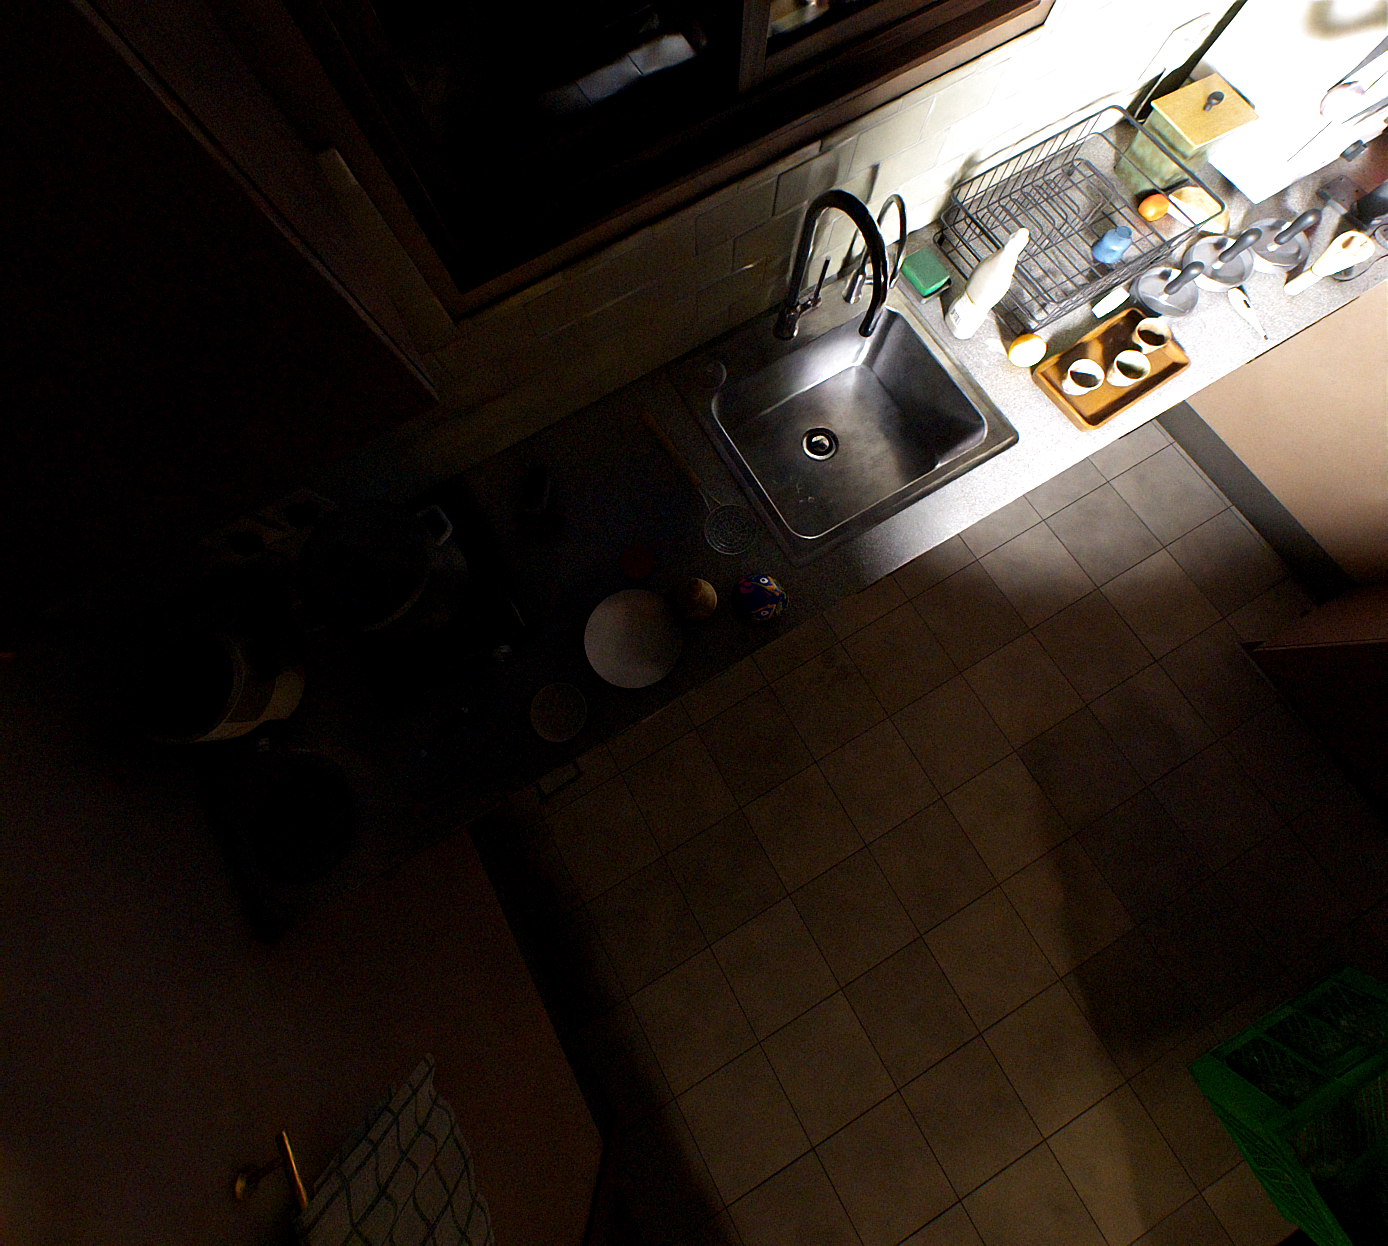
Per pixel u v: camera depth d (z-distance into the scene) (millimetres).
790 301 986
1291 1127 1254
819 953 1598
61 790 724
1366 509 1544
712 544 988
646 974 1605
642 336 963
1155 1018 1523
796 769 1722
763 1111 1513
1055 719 1722
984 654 1780
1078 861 1625
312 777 904
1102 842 1634
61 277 234
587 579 982
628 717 921
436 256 645
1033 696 1742
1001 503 982
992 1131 1479
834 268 1091
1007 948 1579
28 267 225
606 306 851
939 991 1562
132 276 246
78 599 815
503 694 940
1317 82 941
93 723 805
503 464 1045
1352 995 1511
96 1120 593
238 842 901
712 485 1015
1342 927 1557
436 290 685
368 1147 765
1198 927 1570
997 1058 1517
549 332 838
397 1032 1009
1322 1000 1475
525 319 790
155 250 242
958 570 1851
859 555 970
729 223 831
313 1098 812
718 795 1714
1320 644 1474
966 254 1111
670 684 931
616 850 1689
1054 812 1659
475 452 1007
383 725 937
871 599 1840
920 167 951
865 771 1711
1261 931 1561
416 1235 768
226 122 264
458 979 1234
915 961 1582
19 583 363
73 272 234
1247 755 1673
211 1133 679
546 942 1637
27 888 642
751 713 1769
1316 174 1119
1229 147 1082
